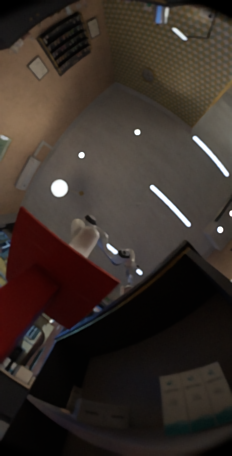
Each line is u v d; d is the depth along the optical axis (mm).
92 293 280
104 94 1833
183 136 1874
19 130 1283
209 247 2291
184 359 202
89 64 967
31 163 1928
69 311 313
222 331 184
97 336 414
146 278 325
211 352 162
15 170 1838
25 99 923
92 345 443
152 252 2520
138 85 1481
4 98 683
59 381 285
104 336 407
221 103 1380
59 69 776
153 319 348
